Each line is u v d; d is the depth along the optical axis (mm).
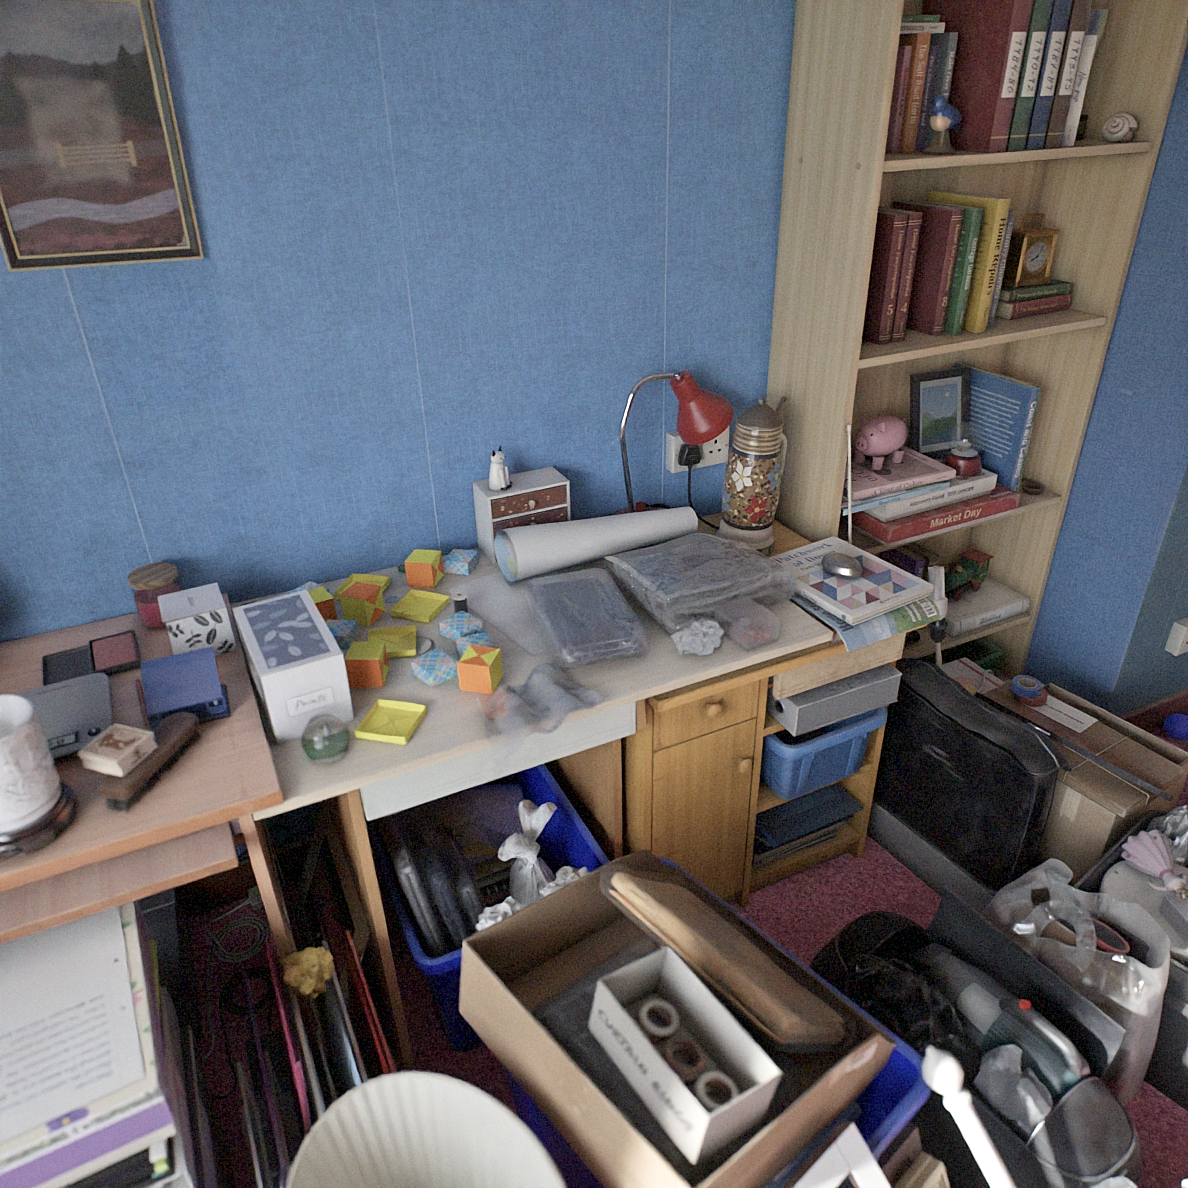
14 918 1149
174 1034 1320
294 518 1718
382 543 1821
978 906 1904
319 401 1641
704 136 1738
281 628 1398
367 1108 1117
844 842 2051
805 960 1871
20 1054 1048
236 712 1382
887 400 2215
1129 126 1864
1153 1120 1574
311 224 1507
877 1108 1320
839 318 1780
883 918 1655
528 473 1859
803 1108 1069
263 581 1747
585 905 1386
